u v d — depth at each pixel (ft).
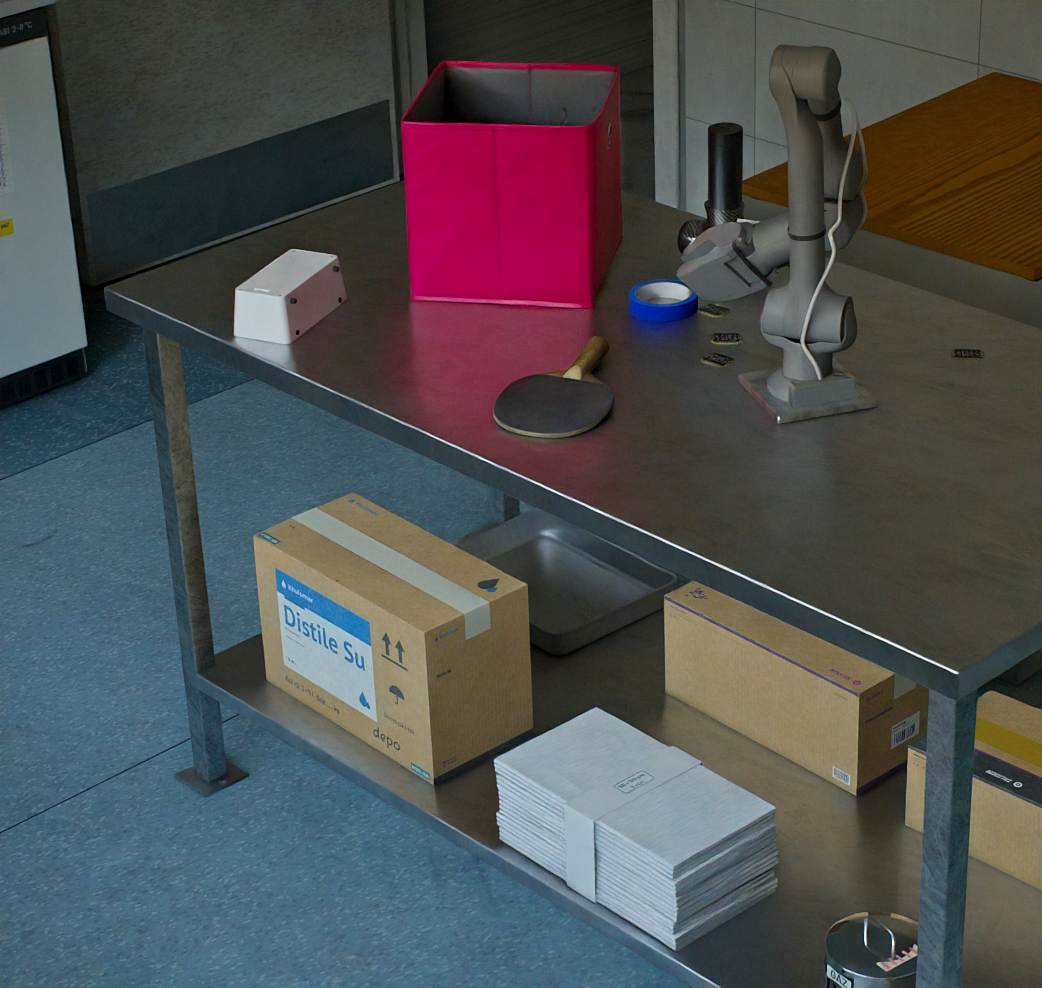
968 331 11.650
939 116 15.331
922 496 10.248
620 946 12.439
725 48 18.469
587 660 13.448
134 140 19.813
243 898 12.898
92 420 17.919
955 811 9.565
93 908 12.871
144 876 13.097
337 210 13.295
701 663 12.820
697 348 11.595
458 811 12.262
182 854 13.255
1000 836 11.600
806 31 17.833
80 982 12.347
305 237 12.977
